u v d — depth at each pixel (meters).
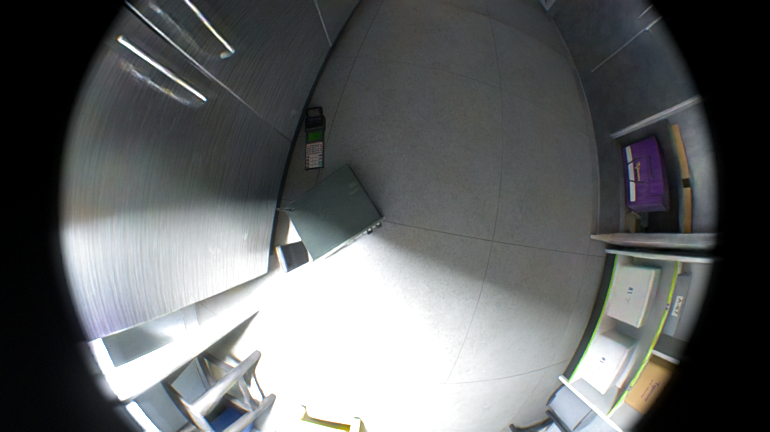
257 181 0.386
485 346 0.565
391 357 0.569
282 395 0.547
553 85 0.646
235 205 0.322
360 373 0.563
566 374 0.494
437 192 0.611
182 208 0.187
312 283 0.593
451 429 0.517
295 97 0.447
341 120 0.634
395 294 0.588
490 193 0.609
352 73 0.650
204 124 0.199
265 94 0.327
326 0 0.360
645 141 0.275
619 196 0.436
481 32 0.670
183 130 0.161
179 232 0.182
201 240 0.233
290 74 0.386
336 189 0.516
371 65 0.652
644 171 0.302
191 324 0.521
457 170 0.616
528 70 0.651
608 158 0.526
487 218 0.603
